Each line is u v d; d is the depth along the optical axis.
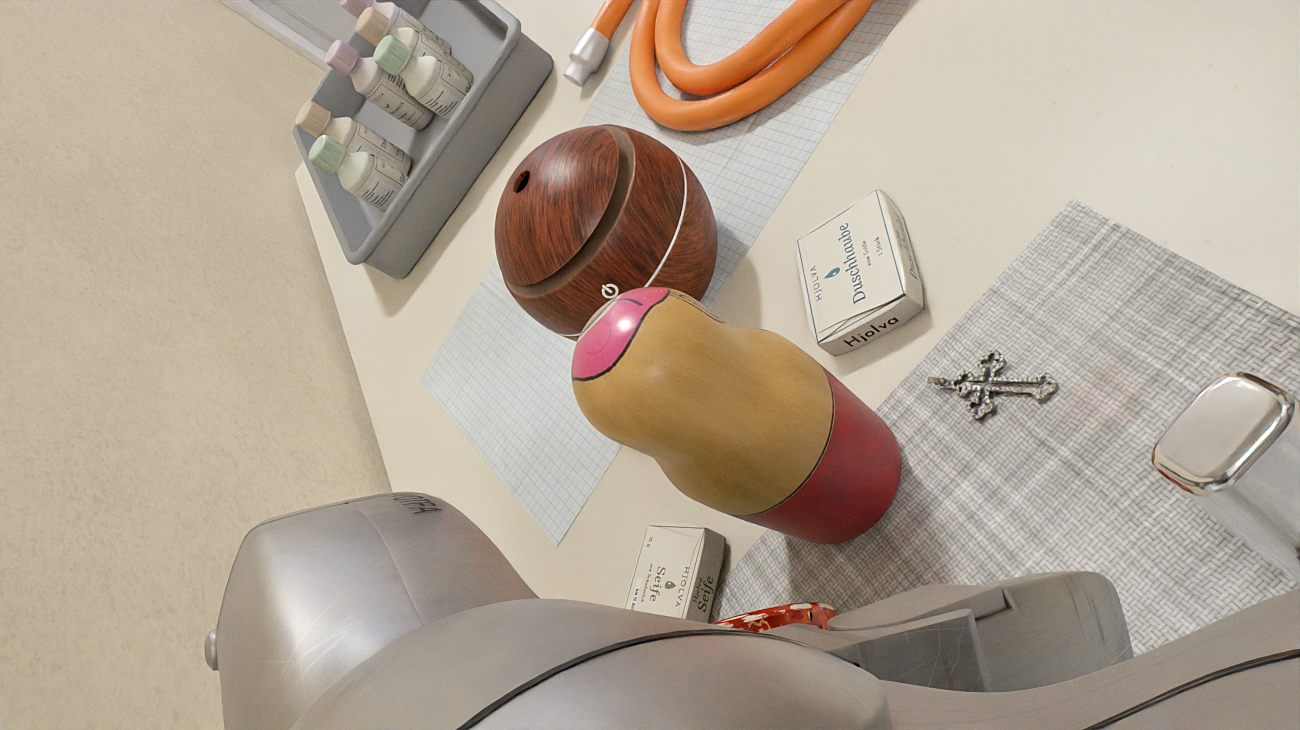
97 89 0.874
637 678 0.062
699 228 0.443
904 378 0.375
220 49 1.255
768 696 0.060
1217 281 0.308
